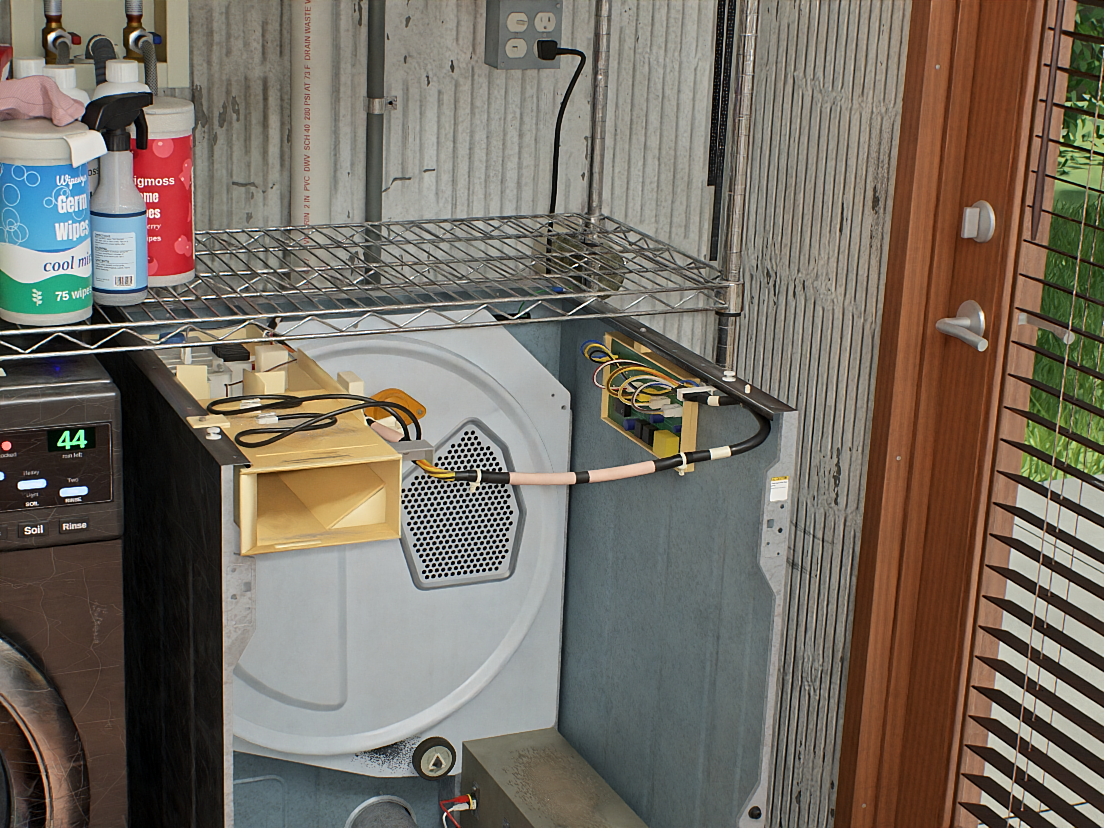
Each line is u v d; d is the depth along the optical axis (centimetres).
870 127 284.1
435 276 314.0
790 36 302.0
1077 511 245.6
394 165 305.7
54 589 224.2
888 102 279.3
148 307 264.1
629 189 323.3
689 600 260.6
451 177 310.1
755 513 242.3
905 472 282.3
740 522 246.0
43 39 274.1
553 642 298.5
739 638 248.8
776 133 308.3
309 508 219.3
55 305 224.2
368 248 305.6
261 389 230.8
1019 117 258.9
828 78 293.2
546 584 292.1
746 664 247.9
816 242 300.2
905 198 270.5
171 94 288.6
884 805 298.2
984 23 263.3
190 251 246.2
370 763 291.8
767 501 233.3
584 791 283.4
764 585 242.2
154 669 245.3
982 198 267.0
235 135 294.2
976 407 272.3
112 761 233.3
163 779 245.2
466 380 278.4
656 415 259.8
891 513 283.4
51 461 218.2
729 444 246.9
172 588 231.8
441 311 283.3
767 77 309.3
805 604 312.4
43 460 217.8
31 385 219.6
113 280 232.9
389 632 285.2
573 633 296.6
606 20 288.1
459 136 308.7
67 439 218.2
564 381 292.3
